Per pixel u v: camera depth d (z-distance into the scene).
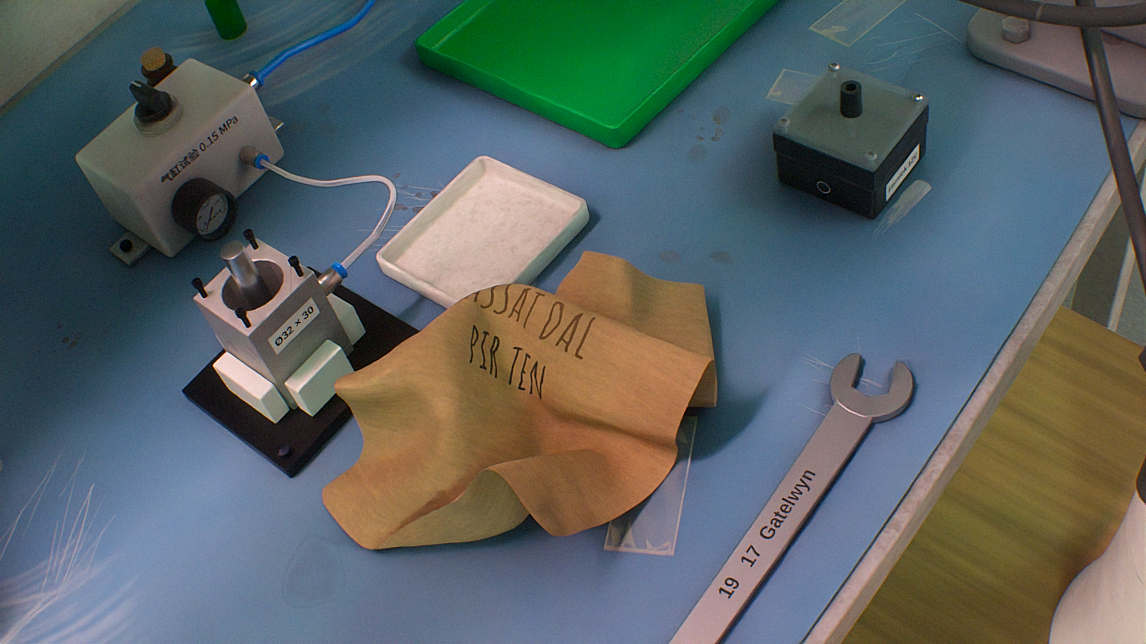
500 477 0.499
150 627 0.532
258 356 0.556
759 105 0.678
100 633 0.534
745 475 0.530
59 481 0.597
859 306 0.576
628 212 0.643
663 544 0.516
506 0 0.781
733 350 0.574
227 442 0.594
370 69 0.765
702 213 0.633
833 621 0.481
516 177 0.661
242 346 0.564
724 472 0.533
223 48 0.817
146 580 0.549
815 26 0.714
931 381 0.542
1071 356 0.754
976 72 0.665
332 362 0.579
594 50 0.730
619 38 0.733
